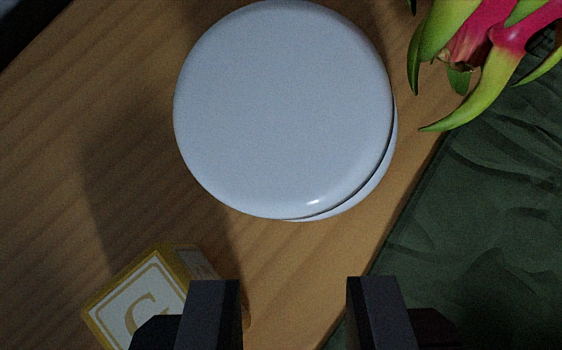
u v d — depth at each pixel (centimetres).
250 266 30.3
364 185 25.6
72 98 32.2
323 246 29.8
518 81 26.8
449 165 29.1
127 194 31.4
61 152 32.1
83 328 31.3
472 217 28.8
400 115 29.7
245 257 30.3
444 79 29.5
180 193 31.0
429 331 10.5
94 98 32.0
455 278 28.7
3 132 32.7
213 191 25.1
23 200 32.2
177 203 31.0
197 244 30.7
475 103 25.7
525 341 28.1
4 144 32.6
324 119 24.4
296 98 24.5
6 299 32.0
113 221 31.4
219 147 24.9
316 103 24.4
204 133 25.1
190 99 25.3
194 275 27.2
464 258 28.7
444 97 29.5
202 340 9.6
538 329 28.1
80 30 32.4
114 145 31.7
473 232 28.8
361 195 27.2
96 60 32.2
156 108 31.5
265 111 24.7
